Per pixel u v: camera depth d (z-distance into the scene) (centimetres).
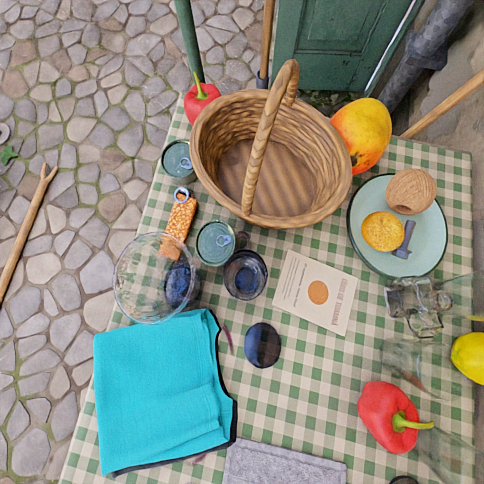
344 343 43.5
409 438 34.7
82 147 139.0
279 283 45.9
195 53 69.2
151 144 139.5
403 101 95.3
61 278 122.3
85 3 163.8
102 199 132.1
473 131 57.9
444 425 40.5
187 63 151.7
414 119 84.8
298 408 41.3
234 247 42.8
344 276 46.1
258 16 159.8
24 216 129.9
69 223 128.8
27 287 121.4
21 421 107.9
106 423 38.8
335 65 129.7
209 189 39.0
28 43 156.7
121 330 41.6
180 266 46.9
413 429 35.2
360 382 42.1
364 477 39.0
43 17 161.4
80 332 116.6
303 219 37.5
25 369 112.8
